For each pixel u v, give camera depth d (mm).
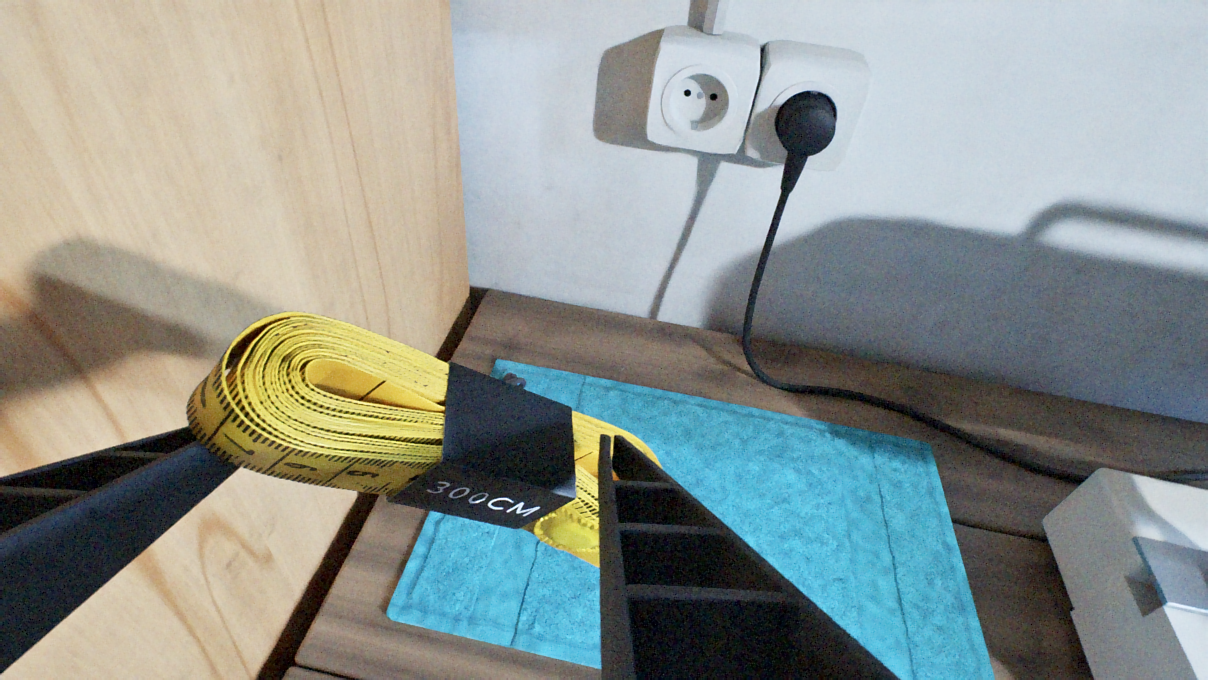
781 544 420
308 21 286
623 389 514
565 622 370
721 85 431
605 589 74
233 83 247
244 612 327
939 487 466
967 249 510
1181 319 515
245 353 91
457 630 361
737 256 557
